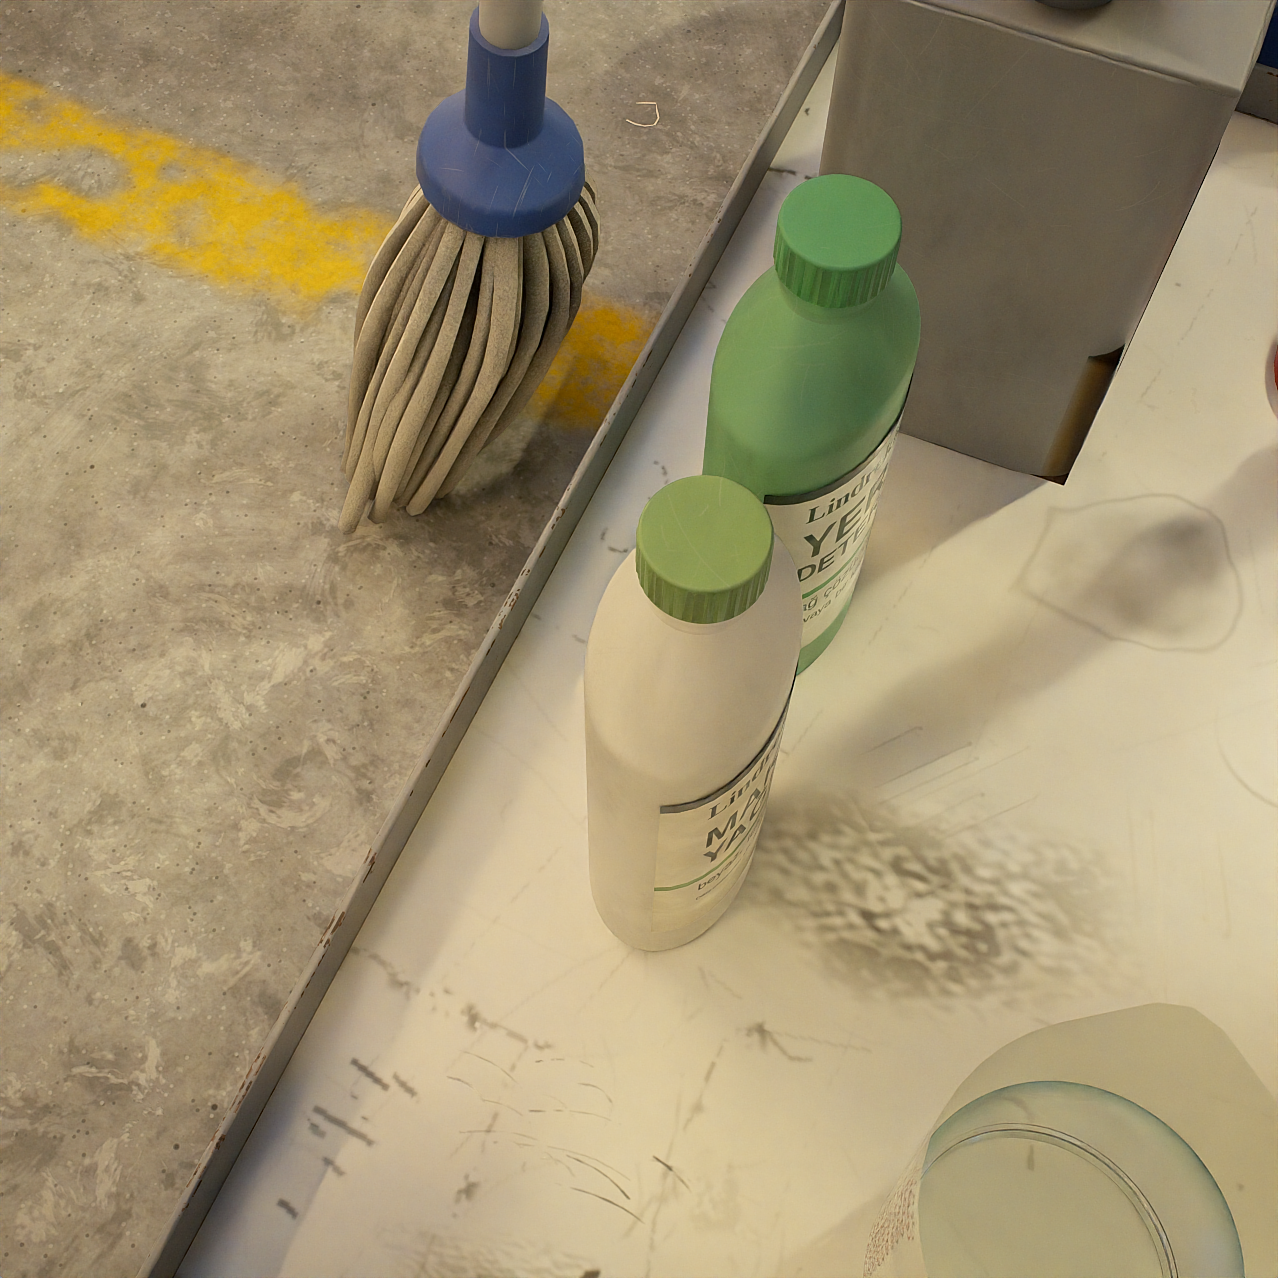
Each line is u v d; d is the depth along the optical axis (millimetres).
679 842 518
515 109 663
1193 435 730
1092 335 629
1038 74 536
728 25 1039
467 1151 591
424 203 726
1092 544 705
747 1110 599
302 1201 583
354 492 837
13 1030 757
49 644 842
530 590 672
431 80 1014
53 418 902
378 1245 577
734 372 522
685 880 552
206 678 835
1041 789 656
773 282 513
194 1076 749
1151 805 654
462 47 1026
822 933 628
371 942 624
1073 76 531
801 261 481
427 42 1028
